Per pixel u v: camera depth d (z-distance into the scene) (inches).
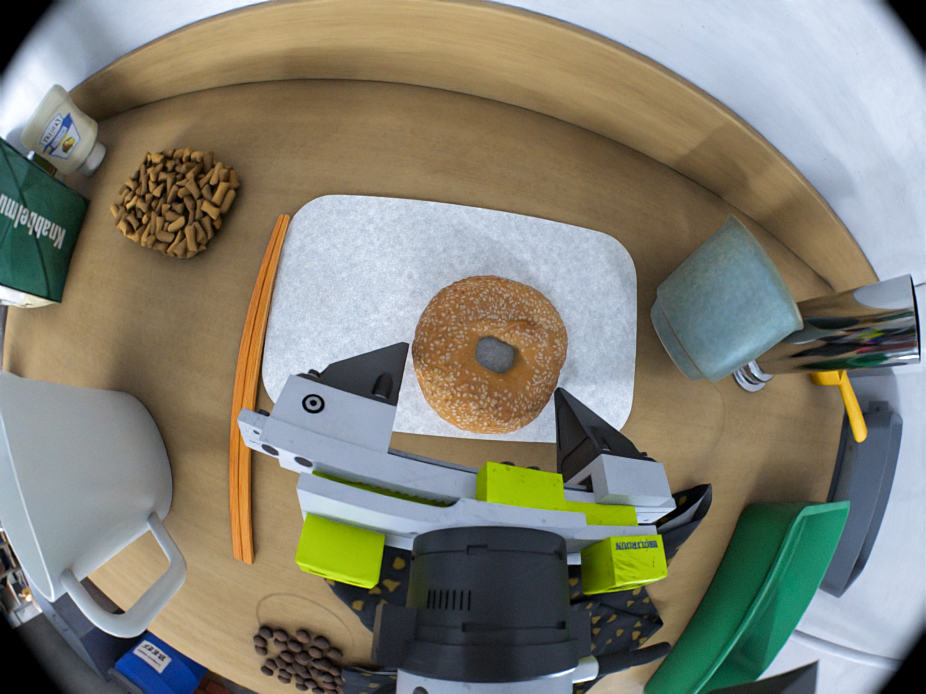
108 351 6.57
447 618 2.93
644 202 9.26
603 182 9.12
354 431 4.32
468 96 8.86
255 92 8.01
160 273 7.14
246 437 4.35
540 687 2.21
